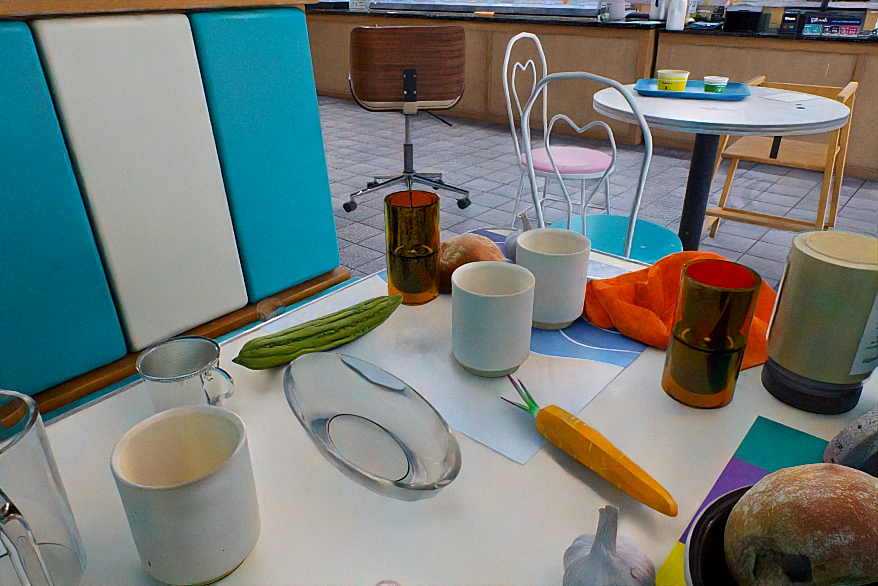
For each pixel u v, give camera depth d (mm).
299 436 557
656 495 458
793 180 3849
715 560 365
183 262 1171
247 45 1179
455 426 567
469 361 624
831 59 3790
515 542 452
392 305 708
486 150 4536
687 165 4159
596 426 568
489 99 5346
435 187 3690
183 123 1117
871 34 3625
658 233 1796
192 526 386
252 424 572
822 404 577
